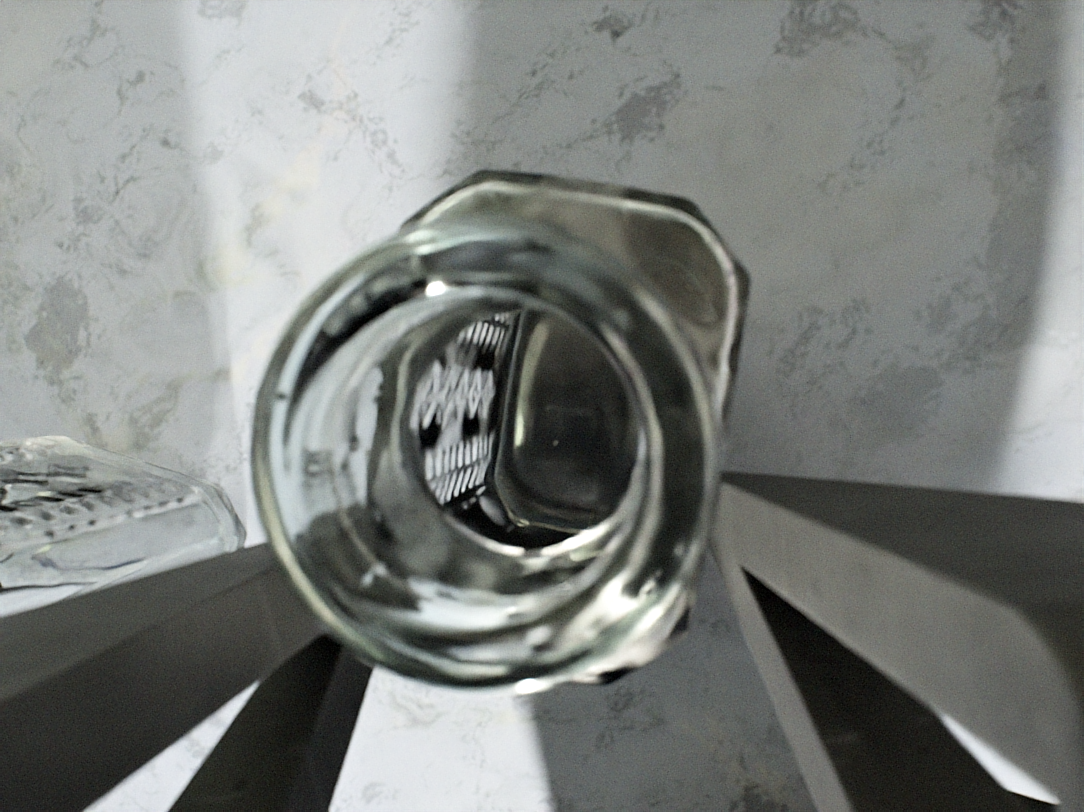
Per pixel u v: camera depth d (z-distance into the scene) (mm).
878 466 170
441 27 178
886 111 169
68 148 188
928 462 169
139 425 188
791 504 81
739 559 100
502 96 177
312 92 182
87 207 188
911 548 59
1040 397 167
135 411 188
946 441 169
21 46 189
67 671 55
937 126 168
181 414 187
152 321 187
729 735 175
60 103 188
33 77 189
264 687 95
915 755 78
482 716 181
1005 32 166
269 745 88
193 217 186
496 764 181
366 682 104
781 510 81
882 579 60
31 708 52
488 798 181
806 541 75
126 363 188
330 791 92
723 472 111
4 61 190
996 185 167
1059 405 166
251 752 88
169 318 187
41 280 190
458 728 181
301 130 182
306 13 182
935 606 53
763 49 171
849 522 70
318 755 90
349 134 181
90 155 188
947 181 168
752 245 172
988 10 166
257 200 184
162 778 189
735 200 172
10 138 190
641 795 177
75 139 188
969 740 170
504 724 180
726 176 172
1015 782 169
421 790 183
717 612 175
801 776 173
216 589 75
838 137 170
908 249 169
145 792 190
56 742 54
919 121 168
